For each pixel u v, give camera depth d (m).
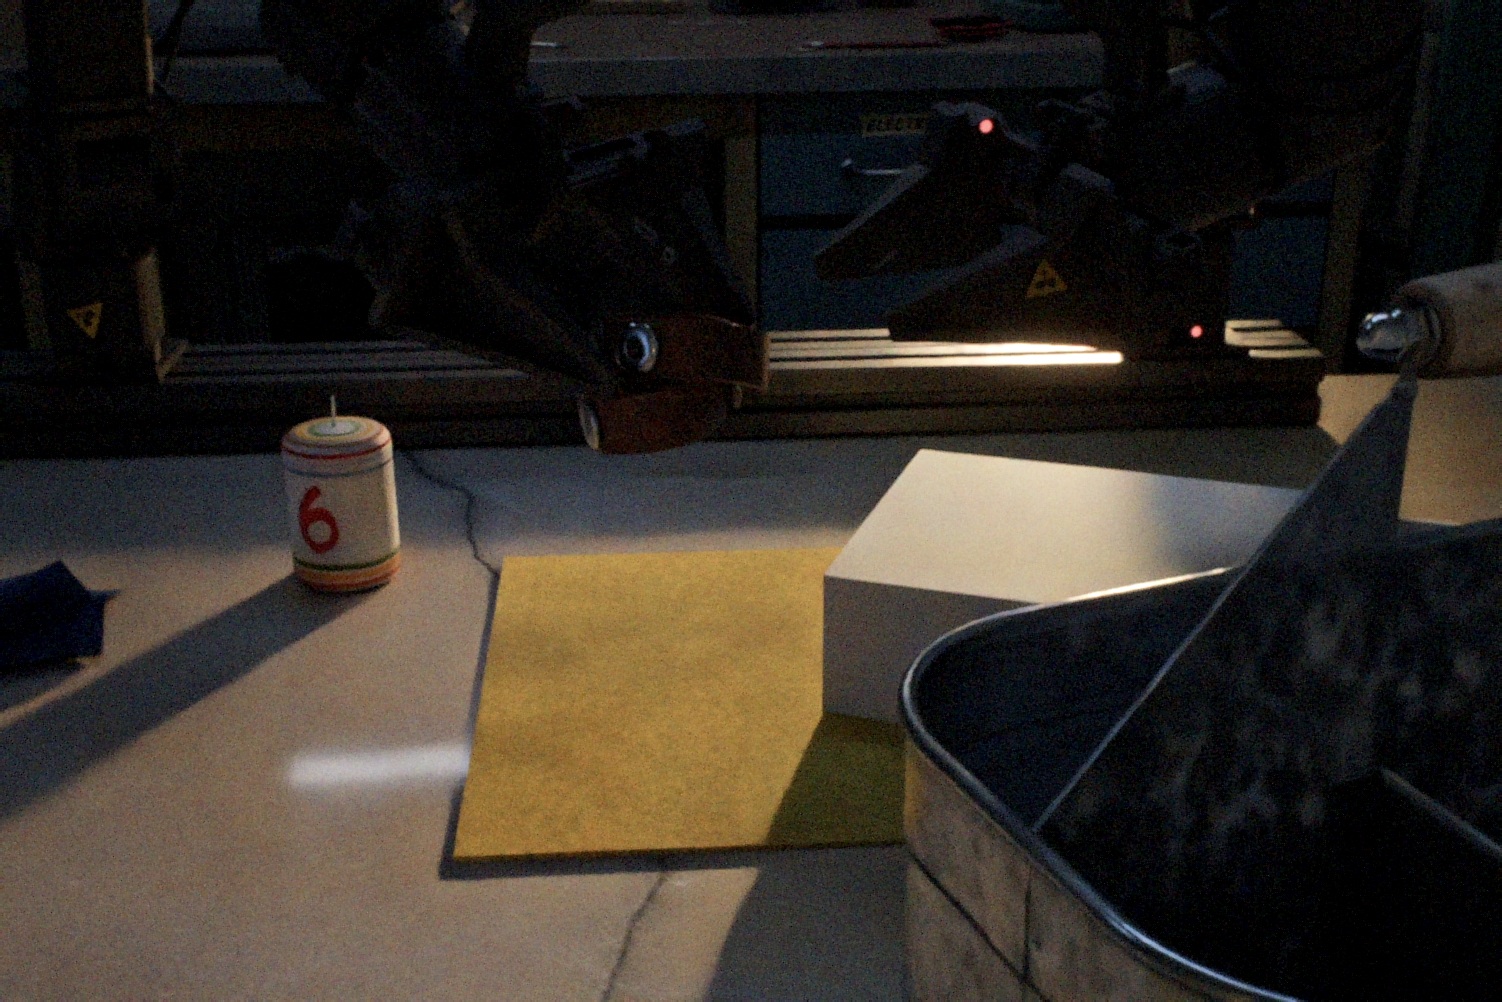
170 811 0.624
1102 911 0.320
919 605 0.656
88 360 0.968
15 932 0.556
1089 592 0.648
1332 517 0.355
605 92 2.014
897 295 2.164
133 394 0.966
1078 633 0.451
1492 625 0.384
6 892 0.577
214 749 0.666
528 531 0.870
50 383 0.966
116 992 0.527
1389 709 0.380
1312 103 0.611
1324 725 0.373
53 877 0.585
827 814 0.614
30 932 0.556
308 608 0.785
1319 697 0.370
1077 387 0.999
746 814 0.615
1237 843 0.375
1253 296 2.207
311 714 0.691
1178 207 0.624
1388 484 0.358
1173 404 1.006
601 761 0.650
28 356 1.021
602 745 0.662
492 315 0.607
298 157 2.647
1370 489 0.356
